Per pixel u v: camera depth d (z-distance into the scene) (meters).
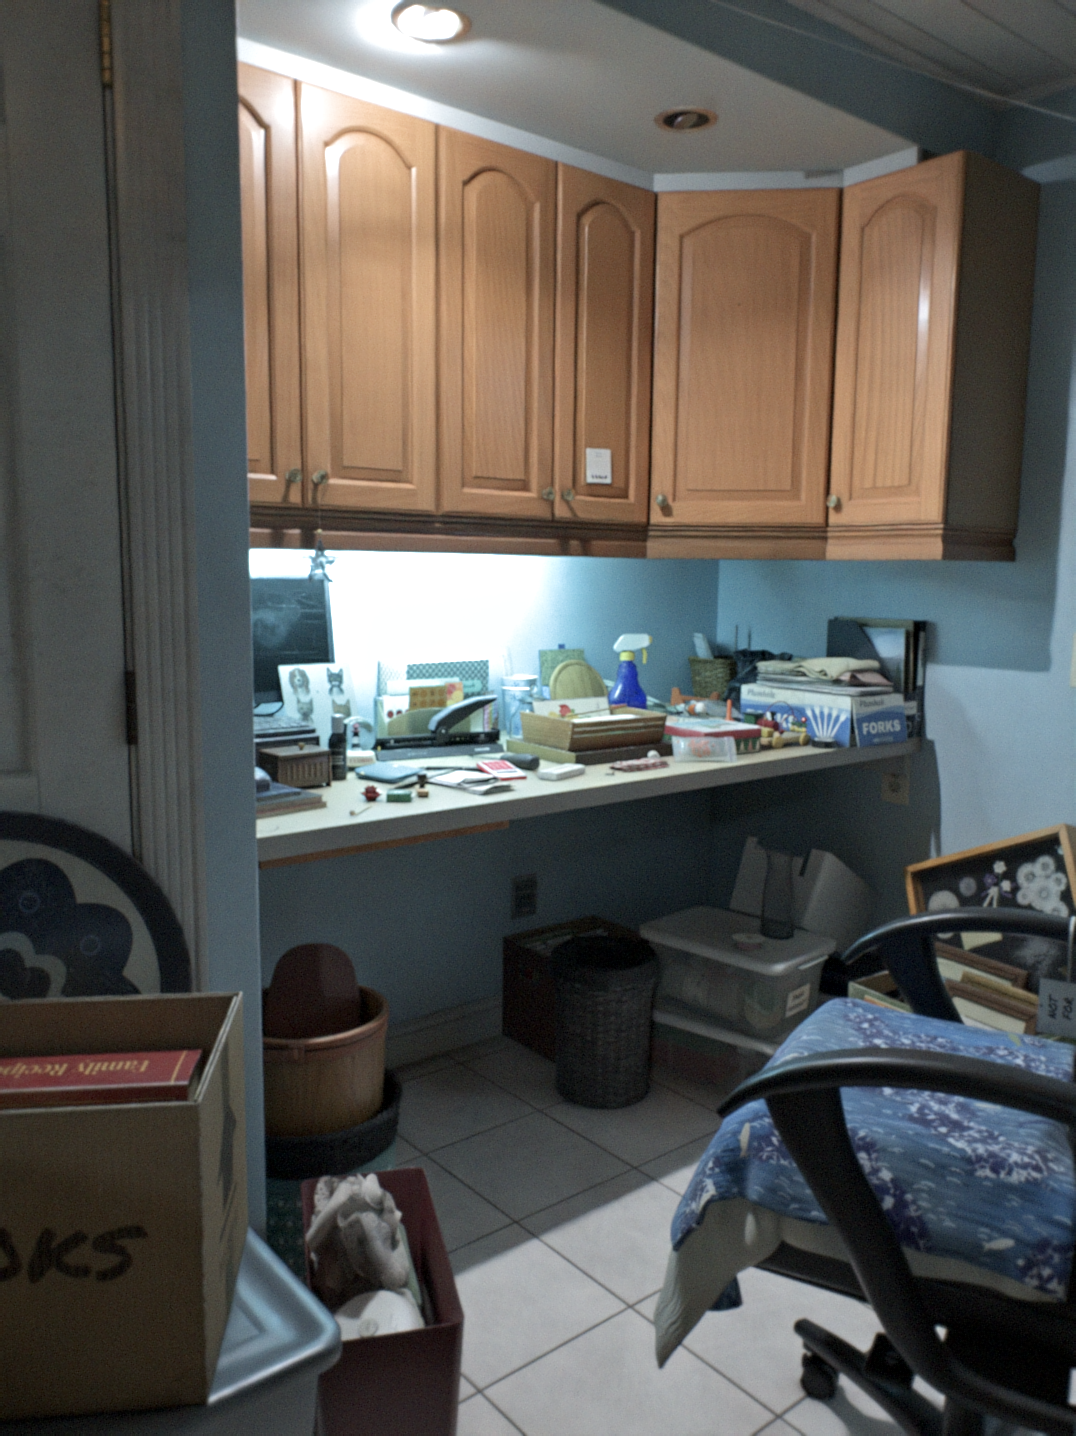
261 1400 1.054
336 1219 1.511
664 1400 1.641
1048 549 2.528
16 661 1.354
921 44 2.265
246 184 1.938
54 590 1.363
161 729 1.454
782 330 2.554
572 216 2.396
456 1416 1.417
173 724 1.462
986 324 2.400
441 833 2.049
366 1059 1.806
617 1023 2.503
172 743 1.464
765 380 2.573
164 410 1.410
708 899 3.428
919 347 2.387
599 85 2.094
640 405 2.581
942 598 2.741
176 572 1.441
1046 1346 1.108
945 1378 1.098
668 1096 2.597
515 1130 2.430
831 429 2.595
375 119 2.078
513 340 2.335
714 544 2.644
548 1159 2.312
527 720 2.463
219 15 1.413
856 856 2.995
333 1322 1.135
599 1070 2.519
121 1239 0.992
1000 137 2.542
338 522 2.137
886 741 2.651
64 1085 1.141
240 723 1.536
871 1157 1.200
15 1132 0.969
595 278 2.456
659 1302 1.336
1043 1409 1.062
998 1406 1.075
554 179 2.355
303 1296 1.175
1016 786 2.630
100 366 1.368
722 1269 1.265
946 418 2.350
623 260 2.502
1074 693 2.507
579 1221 2.092
